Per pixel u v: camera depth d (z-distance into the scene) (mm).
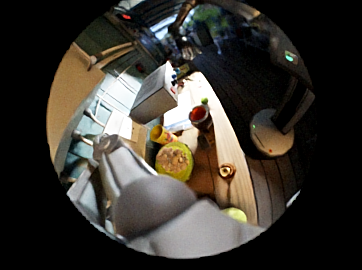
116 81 365
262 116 748
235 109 1237
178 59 917
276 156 509
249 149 882
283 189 404
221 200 222
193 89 599
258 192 577
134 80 505
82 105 121
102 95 266
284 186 412
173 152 238
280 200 352
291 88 289
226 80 1621
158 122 600
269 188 523
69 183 76
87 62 116
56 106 52
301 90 208
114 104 328
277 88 924
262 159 736
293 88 270
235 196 206
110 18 284
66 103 73
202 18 8983
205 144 318
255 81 1229
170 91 337
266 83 1081
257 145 667
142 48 758
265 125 692
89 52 206
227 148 310
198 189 283
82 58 99
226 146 315
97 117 240
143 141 365
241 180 225
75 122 119
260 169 697
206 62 2431
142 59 687
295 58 102
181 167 203
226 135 336
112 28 350
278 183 482
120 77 381
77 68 91
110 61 314
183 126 466
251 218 129
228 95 1425
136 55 609
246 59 1600
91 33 182
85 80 115
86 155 164
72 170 104
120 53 389
